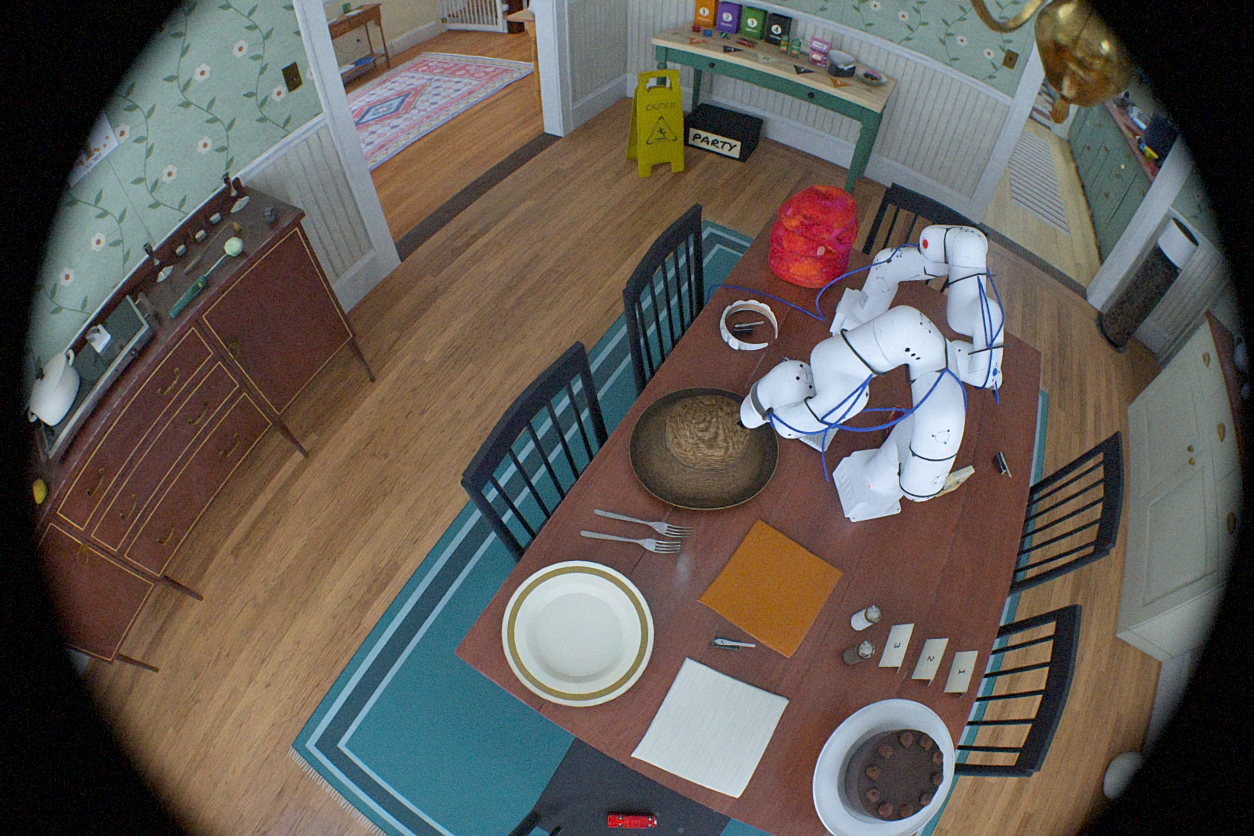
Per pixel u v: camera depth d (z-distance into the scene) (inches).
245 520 70.67
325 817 48.43
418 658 62.07
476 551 70.37
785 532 42.03
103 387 38.97
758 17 96.31
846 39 95.65
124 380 41.03
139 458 45.18
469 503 74.04
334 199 78.12
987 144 94.76
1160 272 74.32
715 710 34.55
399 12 160.91
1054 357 92.06
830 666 36.19
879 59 95.17
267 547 68.67
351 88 156.57
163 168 45.93
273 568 67.02
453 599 66.66
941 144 102.51
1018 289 102.61
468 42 174.53
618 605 37.36
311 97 62.44
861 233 108.13
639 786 40.56
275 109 57.94
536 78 129.73
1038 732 28.27
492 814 51.70
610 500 43.35
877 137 111.55
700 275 63.15
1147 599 55.57
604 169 117.42
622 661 35.10
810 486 44.17
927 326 27.13
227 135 52.98
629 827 38.34
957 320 35.52
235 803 46.42
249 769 50.01
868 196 116.46
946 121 97.23
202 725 51.98
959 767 34.16
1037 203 125.89
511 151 122.51
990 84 83.34
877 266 45.15
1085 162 135.66
